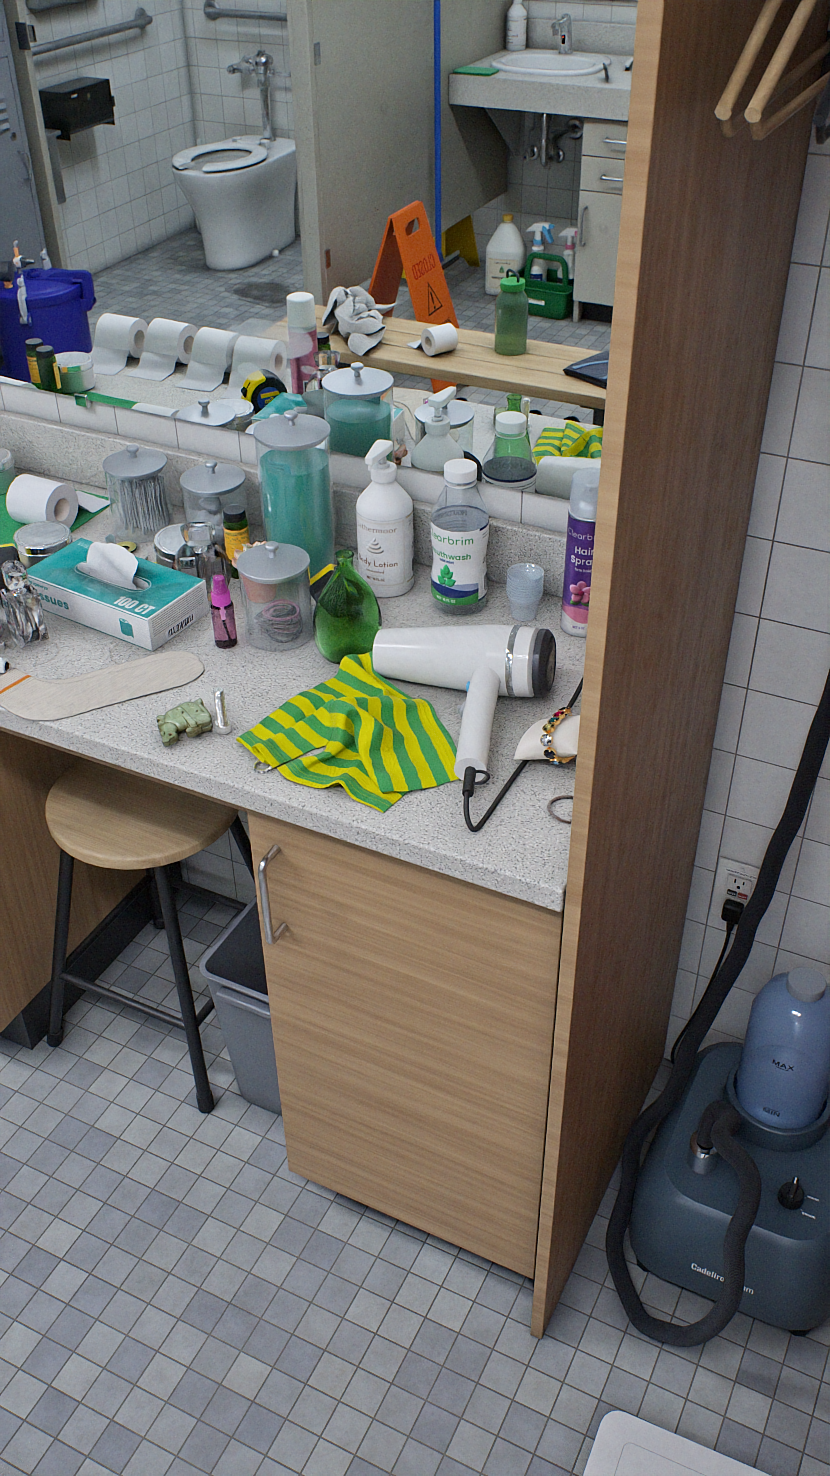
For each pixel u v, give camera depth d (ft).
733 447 4.601
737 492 4.886
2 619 5.741
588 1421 5.727
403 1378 5.889
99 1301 6.200
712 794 6.126
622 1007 5.605
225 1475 5.569
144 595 5.570
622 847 4.696
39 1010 7.361
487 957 4.810
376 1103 5.685
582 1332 6.048
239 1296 6.210
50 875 7.115
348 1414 5.765
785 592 5.380
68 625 5.695
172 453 6.391
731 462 4.639
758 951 6.538
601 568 3.578
